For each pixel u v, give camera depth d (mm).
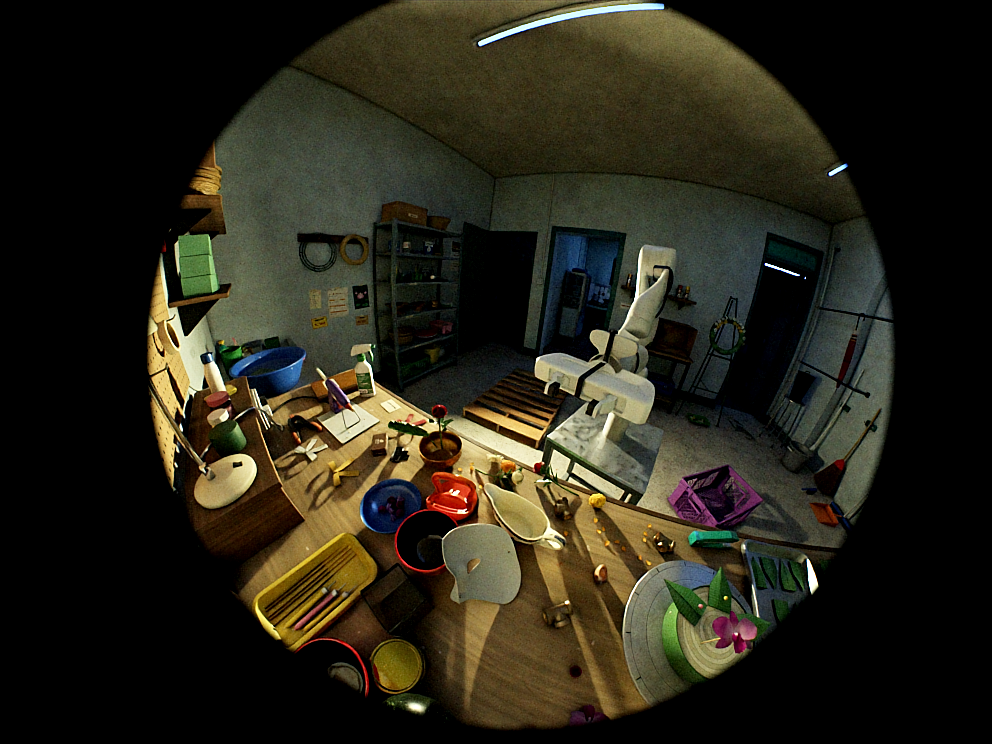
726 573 275
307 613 159
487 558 317
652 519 437
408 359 2745
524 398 2332
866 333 935
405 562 257
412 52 772
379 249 1955
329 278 1582
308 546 262
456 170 2454
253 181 774
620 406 293
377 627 187
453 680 144
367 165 1490
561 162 2440
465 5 477
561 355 397
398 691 98
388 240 1831
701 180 1926
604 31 593
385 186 1742
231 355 682
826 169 716
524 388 2759
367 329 2096
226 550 146
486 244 3414
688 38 461
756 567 260
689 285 2465
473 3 468
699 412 2549
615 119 1405
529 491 515
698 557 327
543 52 826
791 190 1249
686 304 2549
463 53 840
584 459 735
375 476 470
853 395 1038
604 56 779
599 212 2713
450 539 286
